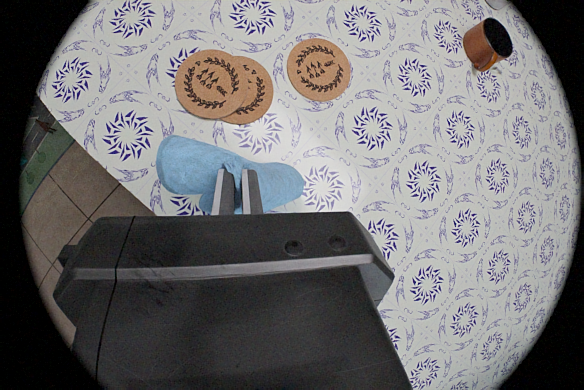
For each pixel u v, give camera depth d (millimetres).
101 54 301
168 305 58
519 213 447
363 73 378
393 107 388
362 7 379
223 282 66
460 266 415
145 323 53
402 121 391
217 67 325
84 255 62
